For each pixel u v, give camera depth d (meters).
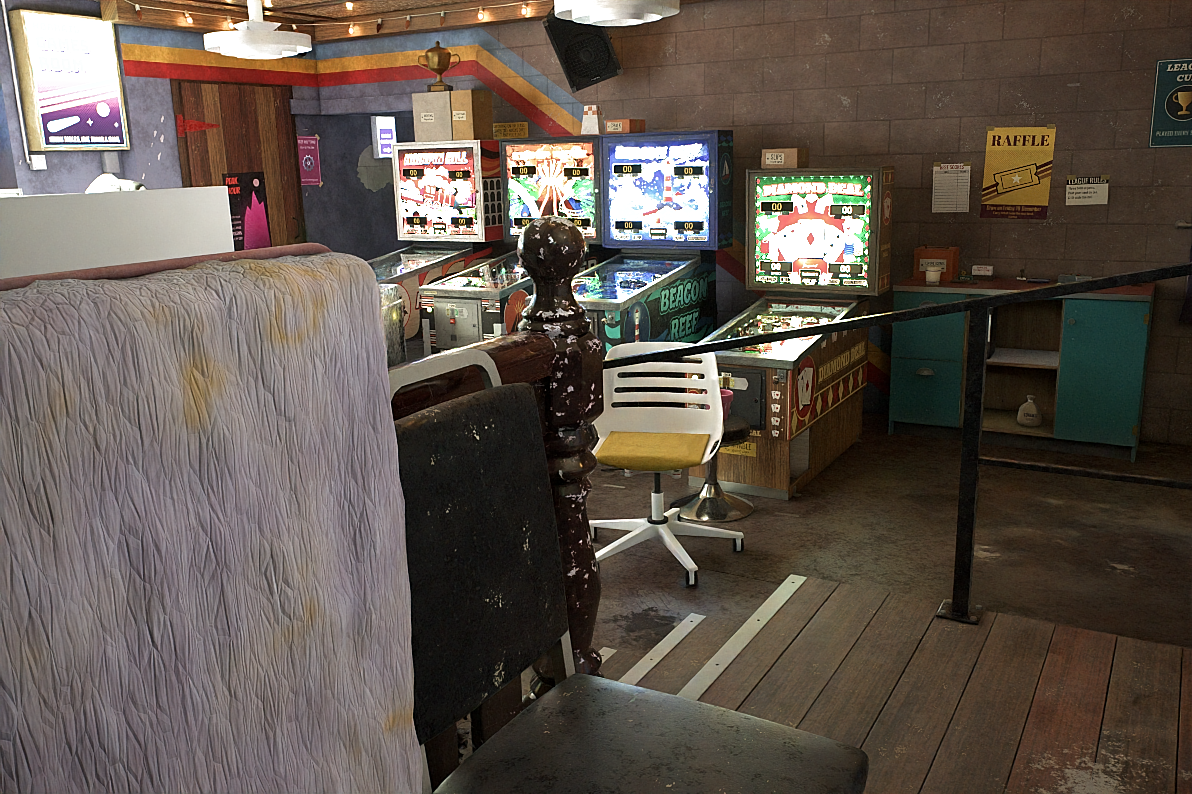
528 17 6.971
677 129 6.778
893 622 2.472
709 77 6.587
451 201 7.106
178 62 7.141
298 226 8.133
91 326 0.651
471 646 1.123
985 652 2.314
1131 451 5.417
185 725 0.742
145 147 6.984
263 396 0.781
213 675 0.763
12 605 0.614
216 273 0.753
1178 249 5.466
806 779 1.067
